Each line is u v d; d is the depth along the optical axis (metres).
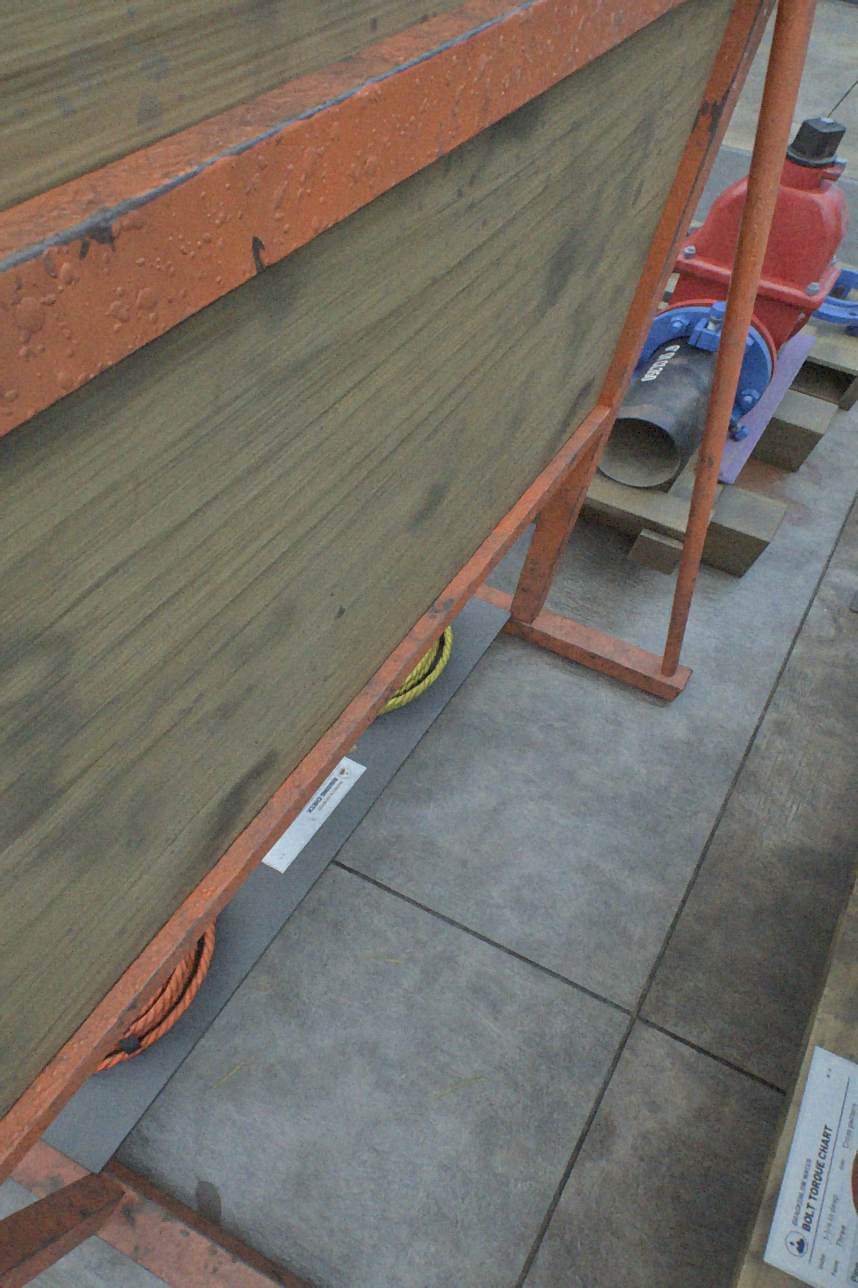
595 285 0.631
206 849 0.530
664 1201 0.958
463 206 0.358
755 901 1.191
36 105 0.165
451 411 0.490
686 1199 0.960
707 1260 0.926
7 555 0.226
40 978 0.405
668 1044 1.064
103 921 0.438
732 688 1.426
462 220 0.364
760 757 1.344
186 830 0.476
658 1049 1.059
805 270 1.333
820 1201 0.716
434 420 0.472
